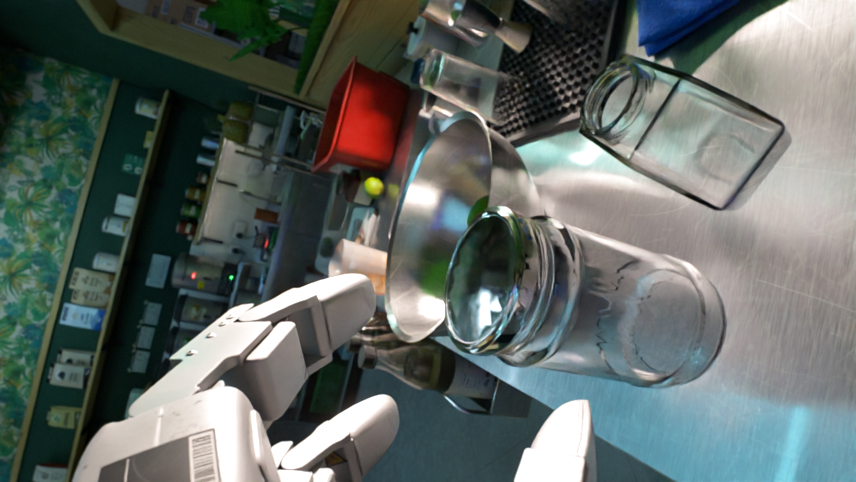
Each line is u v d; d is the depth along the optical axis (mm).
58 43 2944
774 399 253
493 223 261
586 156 455
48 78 3355
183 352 127
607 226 406
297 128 3772
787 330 255
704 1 342
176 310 3454
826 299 241
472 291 263
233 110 3024
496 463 1851
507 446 1813
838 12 267
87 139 3470
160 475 78
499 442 1866
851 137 247
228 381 125
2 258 3305
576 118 467
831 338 235
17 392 3375
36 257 3384
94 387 3446
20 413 3388
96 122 3486
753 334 272
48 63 3349
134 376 3668
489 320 240
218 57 2712
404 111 1129
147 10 3276
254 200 3946
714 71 340
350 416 185
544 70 546
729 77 327
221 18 1448
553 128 505
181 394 105
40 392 3431
